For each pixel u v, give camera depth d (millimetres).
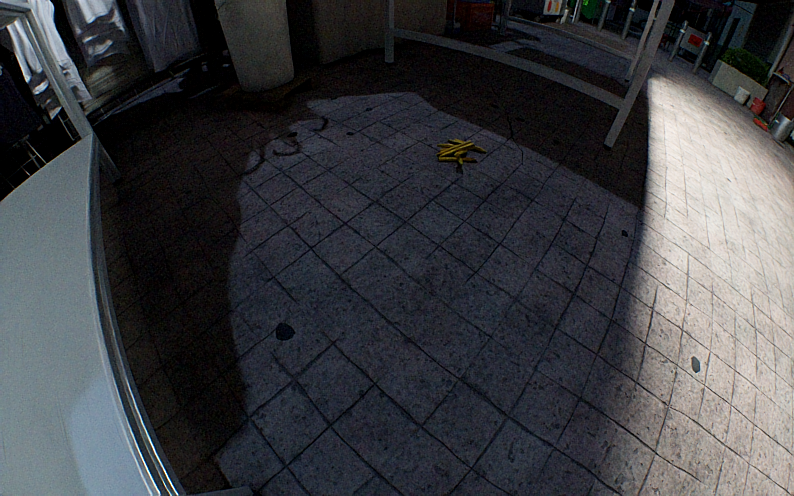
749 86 2754
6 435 113
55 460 128
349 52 1485
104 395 195
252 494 296
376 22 1485
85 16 538
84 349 222
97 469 143
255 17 840
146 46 867
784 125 1827
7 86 392
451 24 2129
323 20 1239
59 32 534
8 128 451
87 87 781
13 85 411
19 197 423
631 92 797
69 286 275
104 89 861
